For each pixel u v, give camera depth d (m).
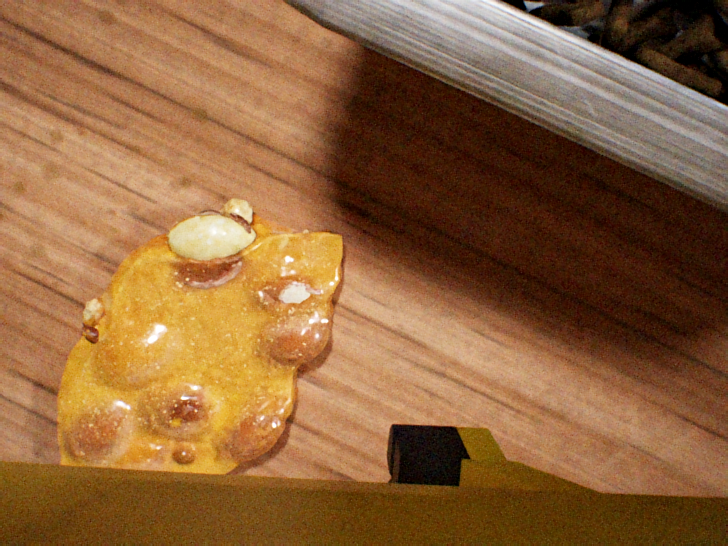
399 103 0.180
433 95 0.179
